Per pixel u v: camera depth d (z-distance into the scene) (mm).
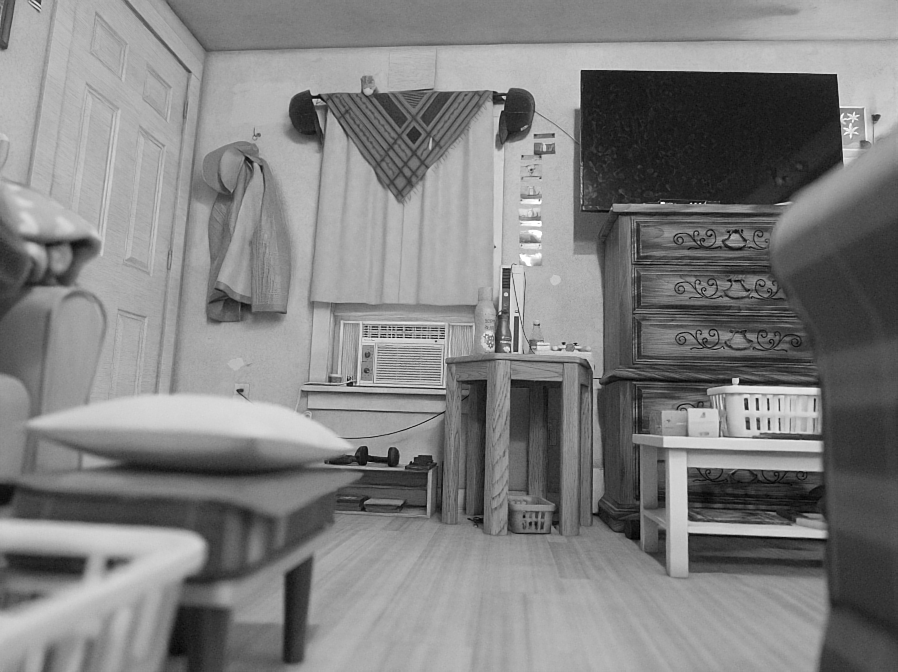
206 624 677
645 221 2474
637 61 3063
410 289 2914
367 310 3019
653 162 2695
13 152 2015
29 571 686
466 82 3124
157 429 714
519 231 2988
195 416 728
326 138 3038
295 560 851
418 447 2880
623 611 1309
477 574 1594
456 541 2029
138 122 2698
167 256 2956
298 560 864
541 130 3053
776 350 2350
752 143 2690
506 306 2548
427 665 985
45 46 2140
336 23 3012
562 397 2273
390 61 3174
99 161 2448
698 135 2705
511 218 3001
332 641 1077
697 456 1676
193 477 743
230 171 2990
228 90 3233
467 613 1263
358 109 3032
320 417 2939
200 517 665
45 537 626
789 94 2716
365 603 1308
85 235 1046
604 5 2811
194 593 661
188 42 3095
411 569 1624
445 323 2895
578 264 2940
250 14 2961
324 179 3004
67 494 680
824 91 2711
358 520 2382
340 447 987
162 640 548
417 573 1584
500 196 3004
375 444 2899
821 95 2709
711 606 1363
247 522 689
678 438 1654
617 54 3077
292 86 3204
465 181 2949
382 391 2872
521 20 2943
